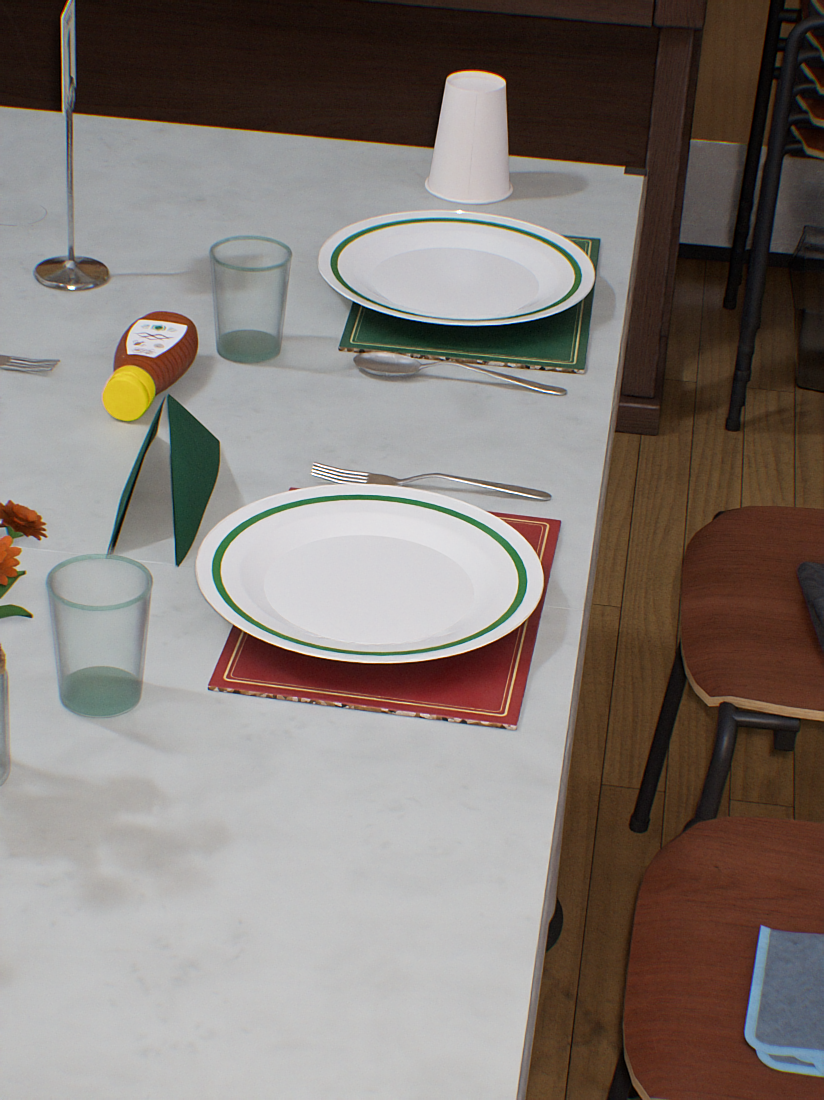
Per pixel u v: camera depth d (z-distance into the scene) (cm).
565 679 187.6
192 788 173.5
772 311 424.0
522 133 388.0
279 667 186.0
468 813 172.7
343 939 160.6
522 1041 153.2
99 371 226.6
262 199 262.0
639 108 383.8
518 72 383.5
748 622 252.4
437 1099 148.5
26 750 176.3
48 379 224.7
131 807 171.3
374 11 381.8
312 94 389.3
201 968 157.5
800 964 206.5
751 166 398.3
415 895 164.8
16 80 394.3
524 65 382.8
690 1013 201.5
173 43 388.2
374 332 235.2
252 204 260.7
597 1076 261.3
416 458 215.7
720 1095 193.2
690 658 248.1
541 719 182.9
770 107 423.9
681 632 252.5
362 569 197.4
